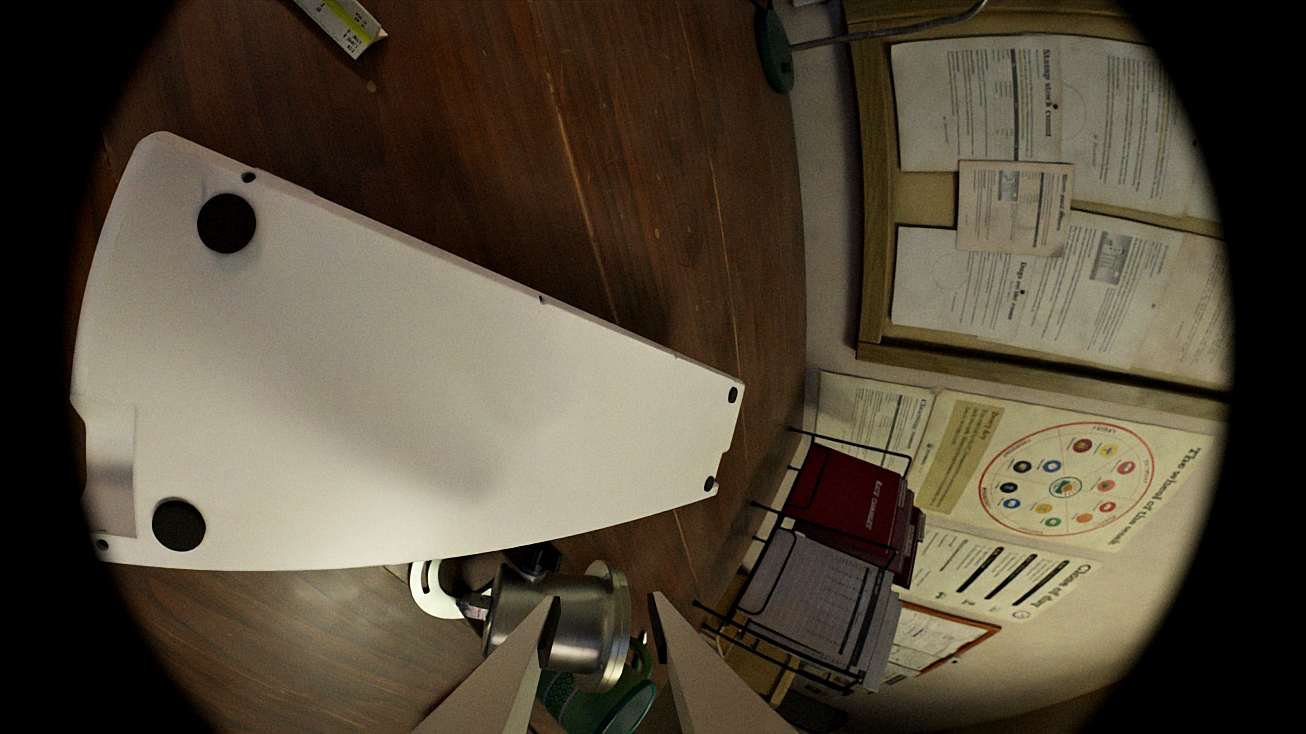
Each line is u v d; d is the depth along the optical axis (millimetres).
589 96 235
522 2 171
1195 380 259
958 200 529
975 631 998
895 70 472
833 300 836
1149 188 249
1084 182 341
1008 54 327
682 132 335
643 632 433
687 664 62
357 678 134
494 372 115
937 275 623
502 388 118
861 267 748
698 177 371
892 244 664
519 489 129
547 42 195
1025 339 543
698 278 399
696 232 382
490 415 115
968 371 650
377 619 152
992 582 859
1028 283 495
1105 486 488
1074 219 381
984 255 537
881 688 1930
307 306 67
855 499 705
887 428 905
